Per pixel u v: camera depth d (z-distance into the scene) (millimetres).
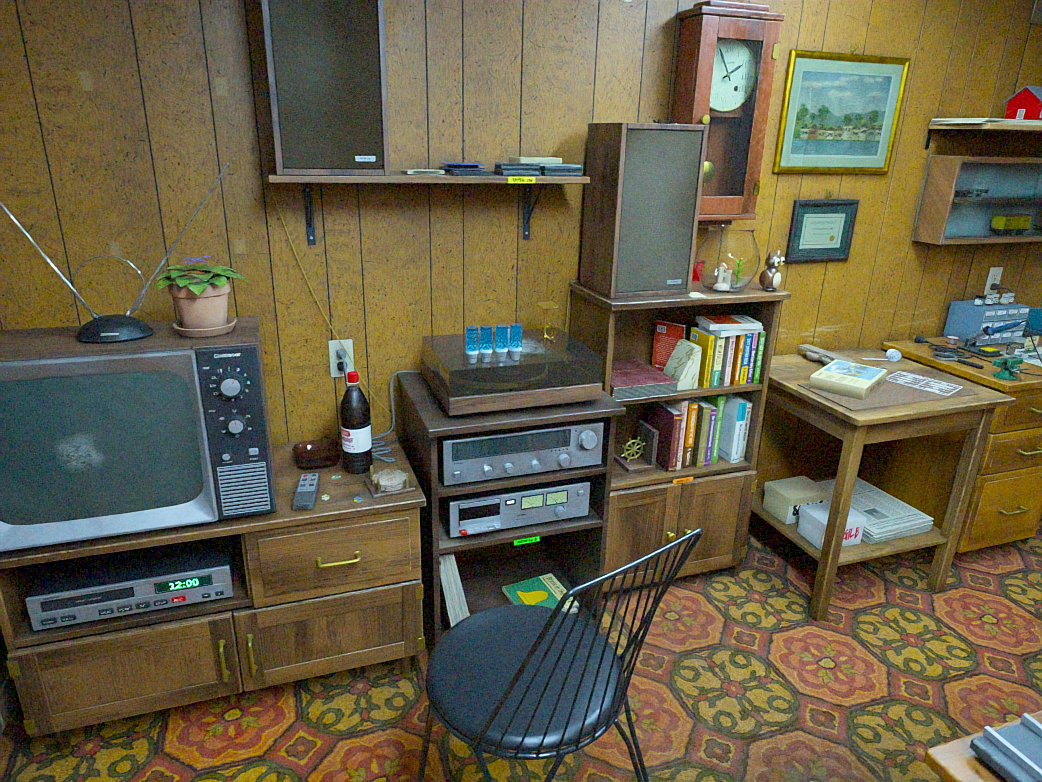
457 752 1796
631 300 2009
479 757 1288
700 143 1957
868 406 2111
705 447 2333
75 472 1493
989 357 2612
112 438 1495
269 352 2017
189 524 1607
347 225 1972
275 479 1864
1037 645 2235
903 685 2056
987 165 2664
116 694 1693
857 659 2155
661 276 2058
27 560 1507
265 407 1590
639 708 1949
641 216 1972
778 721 1917
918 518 2462
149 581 1657
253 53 1758
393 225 2014
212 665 1753
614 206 1946
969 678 2089
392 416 2210
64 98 1661
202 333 1550
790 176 2403
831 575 2264
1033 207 2818
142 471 1541
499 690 1375
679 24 2096
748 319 2251
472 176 1810
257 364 1541
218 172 1820
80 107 1677
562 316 2292
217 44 1726
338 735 1838
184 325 1568
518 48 1965
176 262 1858
